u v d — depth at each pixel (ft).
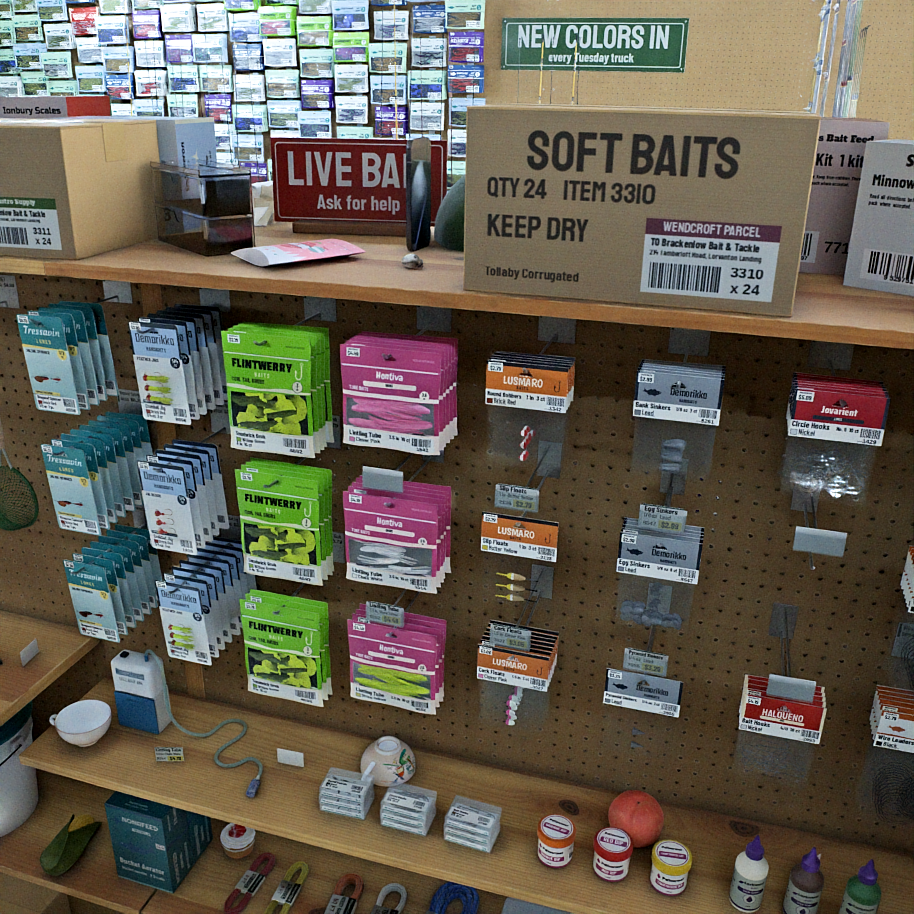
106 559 4.774
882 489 3.902
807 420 3.339
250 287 3.631
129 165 4.192
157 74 16.238
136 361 4.204
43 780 6.266
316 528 4.209
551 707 4.843
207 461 4.479
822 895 4.257
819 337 3.045
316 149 4.604
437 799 4.834
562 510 4.404
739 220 3.034
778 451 3.981
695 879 4.349
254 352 3.952
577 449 4.266
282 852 5.721
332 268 3.791
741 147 2.951
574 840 4.577
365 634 4.277
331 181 4.653
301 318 4.457
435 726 5.133
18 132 3.769
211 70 16.007
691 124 2.972
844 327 3.009
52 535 5.517
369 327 4.364
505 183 3.226
